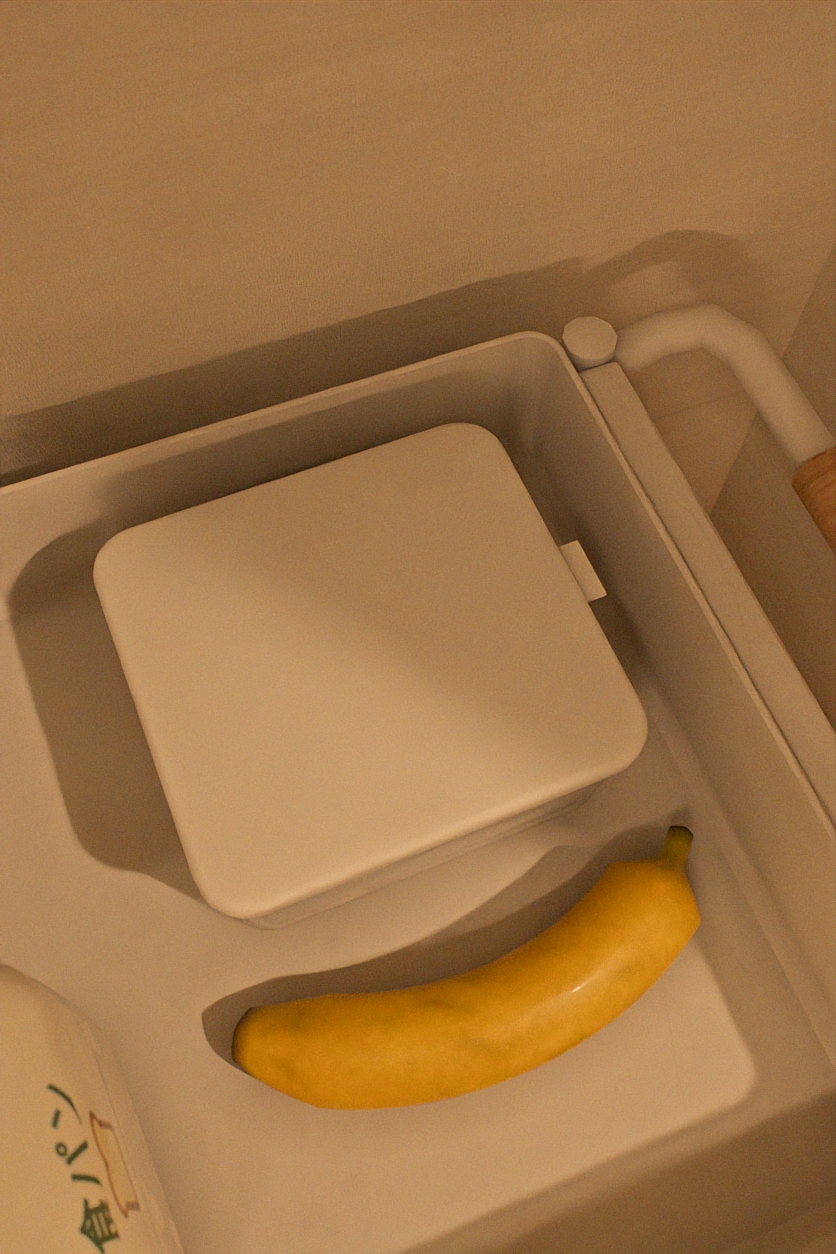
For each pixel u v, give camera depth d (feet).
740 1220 1.282
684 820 1.480
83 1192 0.960
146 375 1.518
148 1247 1.054
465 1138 1.313
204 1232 1.267
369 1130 1.315
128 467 1.456
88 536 1.540
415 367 1.505
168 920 1.413
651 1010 1.378
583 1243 1.269
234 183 1.307
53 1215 0.929
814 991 1.379
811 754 1.299
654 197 1.593
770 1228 1.279
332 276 1.490
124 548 1.382
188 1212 1.275
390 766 1.270
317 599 1.358
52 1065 1.013
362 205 1.407
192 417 1.623
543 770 1.271
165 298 1.416
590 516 1.586
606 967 1.275
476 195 1.464
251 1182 1.289
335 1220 1.274
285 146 1.290
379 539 1.395
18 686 1.543
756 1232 1.277
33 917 1.411
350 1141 1.309
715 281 1.814
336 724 1.290
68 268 1.322
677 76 1.420
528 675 1.320
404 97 1.294
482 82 1.317
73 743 1.510
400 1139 1.311
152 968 1.388
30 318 1.363
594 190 1.536
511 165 1.442
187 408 1.603
